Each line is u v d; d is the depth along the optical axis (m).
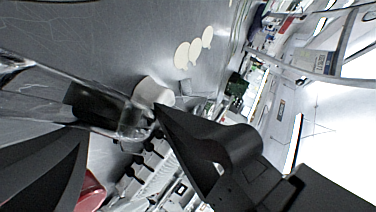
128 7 0.142
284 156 2.831
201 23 0.304
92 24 0.123
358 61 2.573
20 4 0.098
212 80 0.701
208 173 0.070
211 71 0.604
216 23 0.373
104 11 0.126
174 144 0.075
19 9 0.098
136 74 0.226
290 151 1.816
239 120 3.751
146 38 0.195
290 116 3.624
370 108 1.853
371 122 1.742
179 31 0.255
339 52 0.934
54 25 0.108
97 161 0.233
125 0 0.136
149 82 0.246
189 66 0.392
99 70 0.154
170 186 2.261
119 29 0.147
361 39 2.988
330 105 2.329
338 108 2.163
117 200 0.365
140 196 0.360
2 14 0.096
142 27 0.174
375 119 1.740
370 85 0.746
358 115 1.883
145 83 0.241
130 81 0.222
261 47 5.645
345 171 1.611
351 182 1.536
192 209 2.558
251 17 0.735
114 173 0.312
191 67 0.407
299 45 5.927
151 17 0.176
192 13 0.251
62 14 0.108
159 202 2.057
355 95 2.111
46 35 0.107
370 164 1.524
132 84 0.231
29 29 0.102
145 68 0.238
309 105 2.889
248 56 1.372
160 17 0.190
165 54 0.265
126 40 0.165
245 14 0.587
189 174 0.068
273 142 3.221
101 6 0.123
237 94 1.257
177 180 2.286
